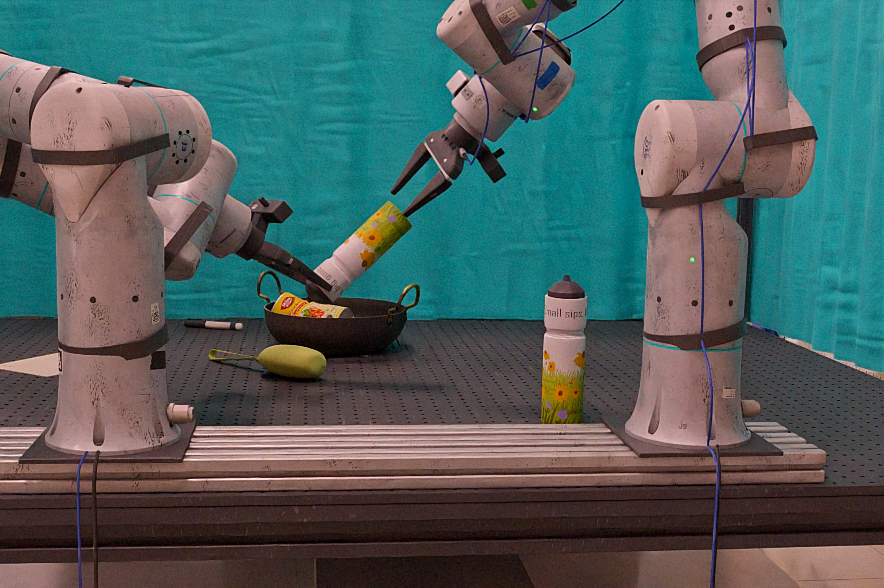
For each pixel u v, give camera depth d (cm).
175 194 164.0
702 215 135.2
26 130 139.9
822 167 236.7
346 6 251.4
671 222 137.0
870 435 164.4
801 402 185.2
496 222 263.7
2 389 181.0
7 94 139.8
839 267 227.8
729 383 139.2
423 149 189.2
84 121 123.6
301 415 168.8
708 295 136.5
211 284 256.9
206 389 184.7
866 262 214.4
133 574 233.9
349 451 135.0
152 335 131.5
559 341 163.3
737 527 140.4
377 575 178.9
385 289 262.3
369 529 133.6
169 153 133.0
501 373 203.3
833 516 140.6
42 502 127.5
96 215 126.6
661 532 139.3
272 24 251.1
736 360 139.8
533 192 262.9
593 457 135.9
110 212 126.7
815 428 167.9
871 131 214.1
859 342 216.6
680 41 262.1
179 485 130.4
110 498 128.3
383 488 133.3
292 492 131.7
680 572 242.2
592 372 206.1
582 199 265.4
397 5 253.4
